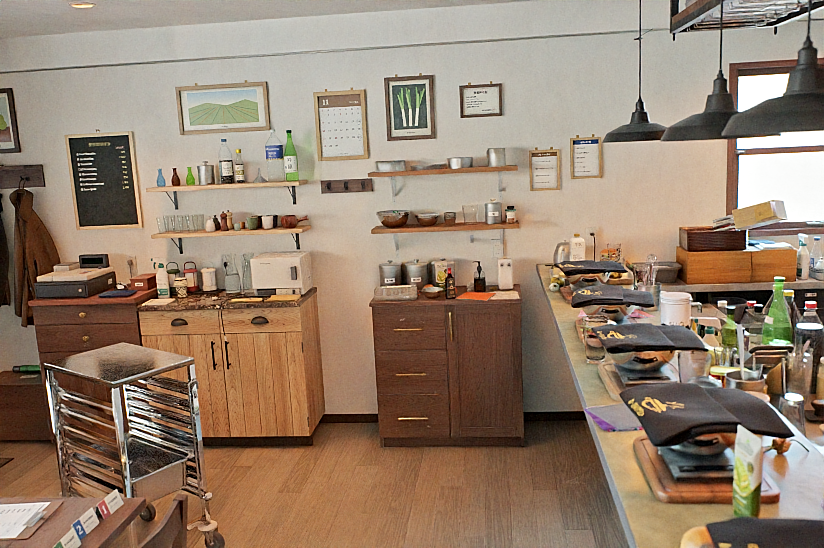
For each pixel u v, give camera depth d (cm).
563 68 435.8
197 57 444.1
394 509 369.7
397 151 454.0
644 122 315.0
